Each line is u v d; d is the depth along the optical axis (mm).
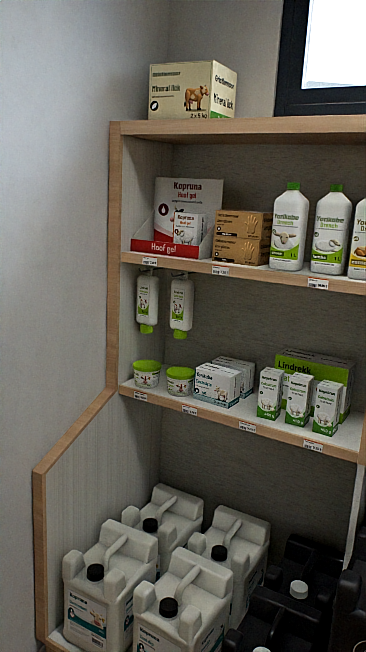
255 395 2017
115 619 1788
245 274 1684
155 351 2248
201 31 1963
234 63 1921
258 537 2068
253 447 2172
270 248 1673
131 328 2065
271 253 1668
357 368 1886
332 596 1737
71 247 1777
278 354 1871
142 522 2166
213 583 1802
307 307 1939
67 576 1846
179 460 2387
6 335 1599
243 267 1687
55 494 1838
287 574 1912
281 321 2002
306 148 1832
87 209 1813
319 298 1909
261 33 1851
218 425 2241
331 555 1926
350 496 1992
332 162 1796
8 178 1506
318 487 2054
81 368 1930
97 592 1790
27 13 1467
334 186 1569
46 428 1823
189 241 1848
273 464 2138
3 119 1458
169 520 2188
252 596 1725
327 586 1863
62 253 1745
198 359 2230
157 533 2102
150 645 1714
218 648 1815
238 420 1801
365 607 1312
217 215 1757
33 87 1528
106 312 2001
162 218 2019
